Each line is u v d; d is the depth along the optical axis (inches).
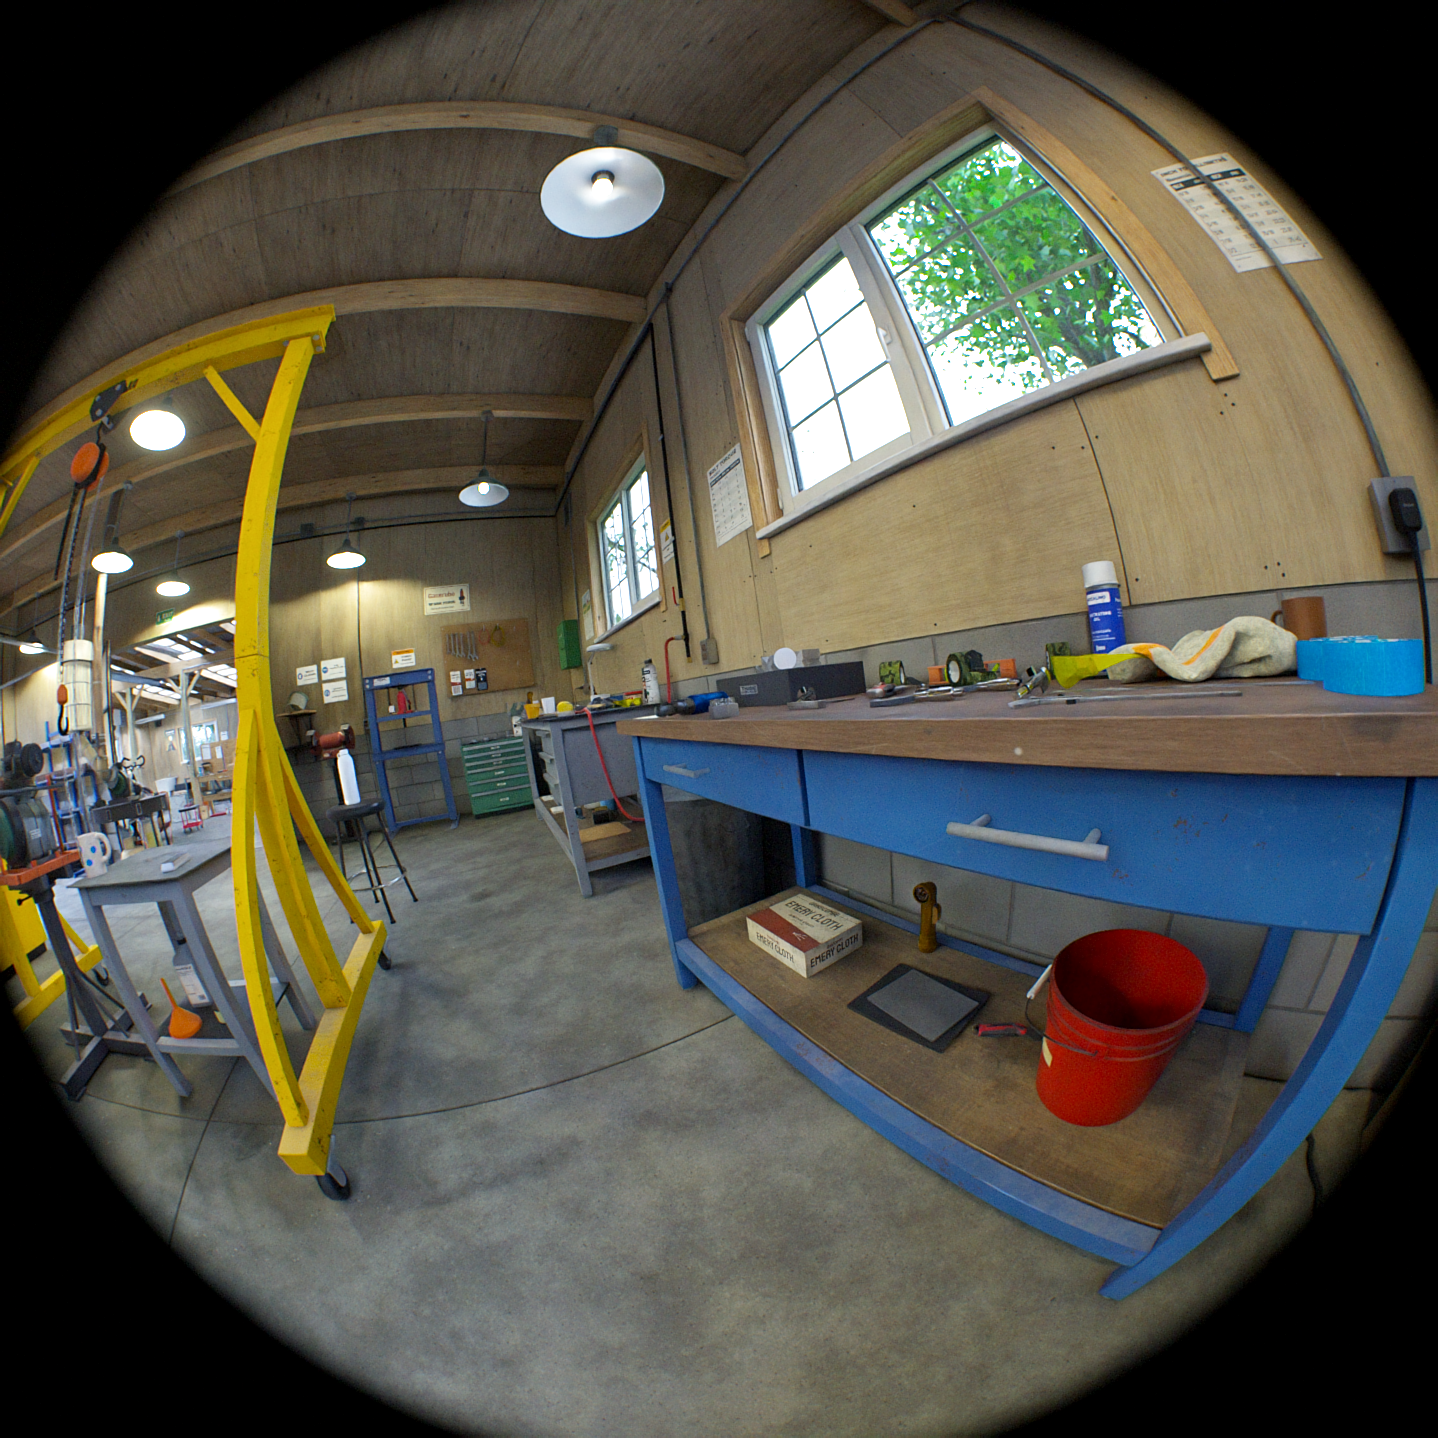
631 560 115.49
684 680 90.07
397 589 149.33
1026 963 32.18
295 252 26.25
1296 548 11.58
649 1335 8.19
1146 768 8.71
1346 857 3.51
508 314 75.67
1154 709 9.26
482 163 29.50
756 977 39.82
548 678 183.77
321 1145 13.92
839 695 38.20
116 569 43.73
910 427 39.15
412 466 130.25
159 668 155.35
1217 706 7.74
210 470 69.29
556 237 55.49
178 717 241.38
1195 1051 13.86
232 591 107.28
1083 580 27.01
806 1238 15.99
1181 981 15.22
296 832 124.64
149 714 213.22
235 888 20.91
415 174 25.19
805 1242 15.65
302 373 27.84
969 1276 9.51
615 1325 8.72
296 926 29.56
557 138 29.19
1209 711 7.46
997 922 37.04
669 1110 30.16
